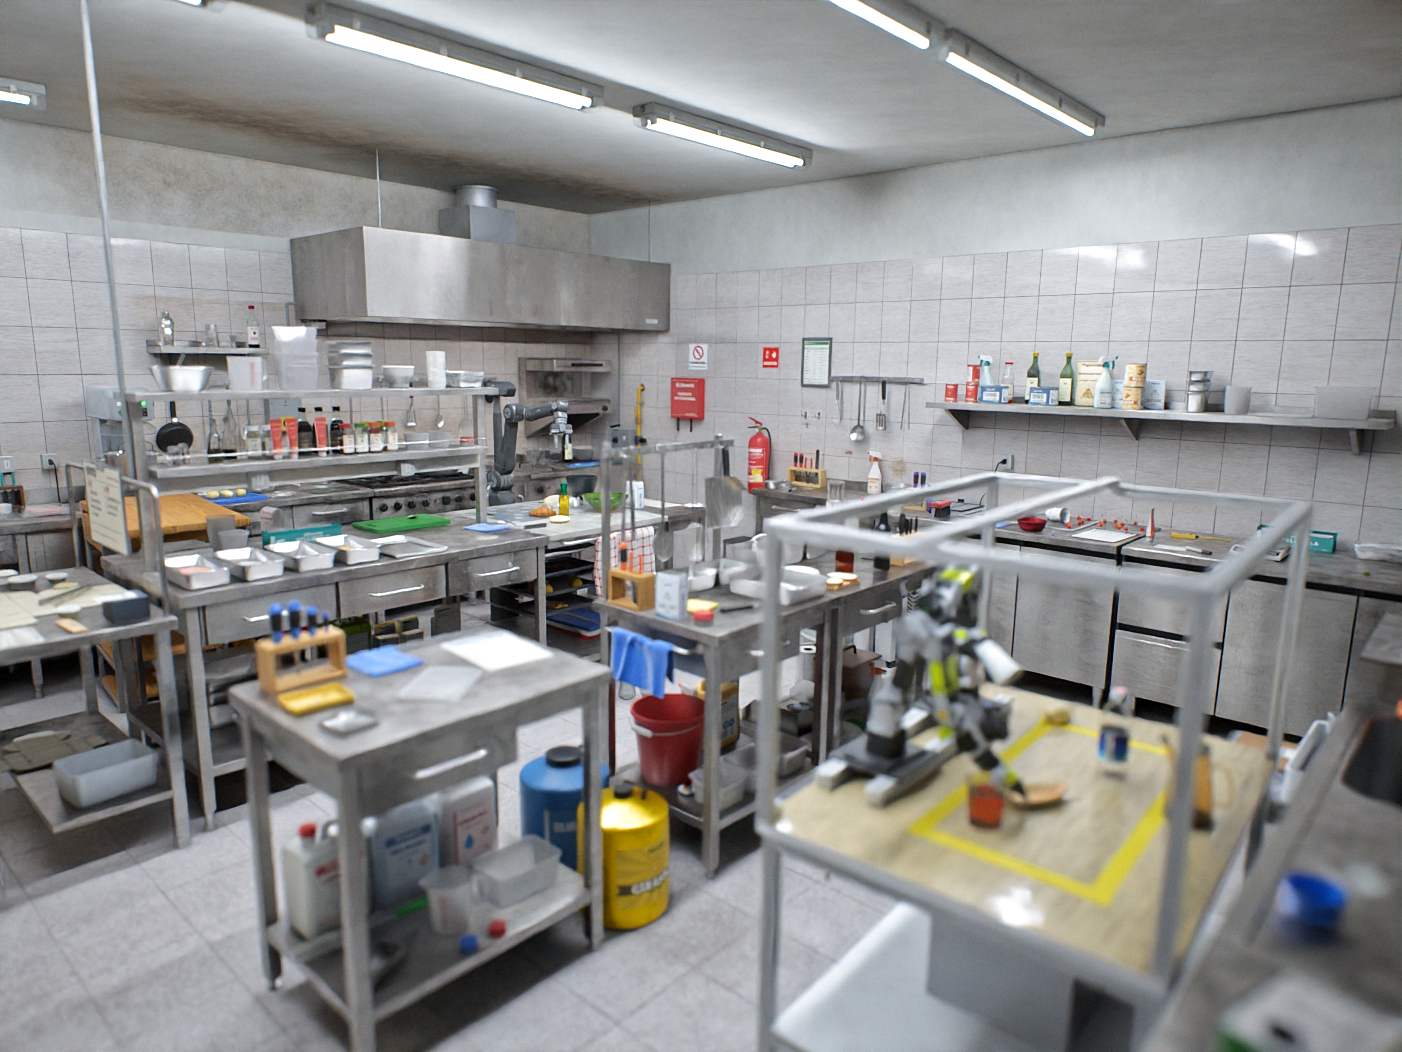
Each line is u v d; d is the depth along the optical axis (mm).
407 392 3995
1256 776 2238
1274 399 4426
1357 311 4164
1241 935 1381
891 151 5137
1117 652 4402
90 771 3192
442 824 2671
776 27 3256
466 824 2715
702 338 6862
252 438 3686
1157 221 4674
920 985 2211
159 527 3016
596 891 2648
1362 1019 929
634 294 6749
